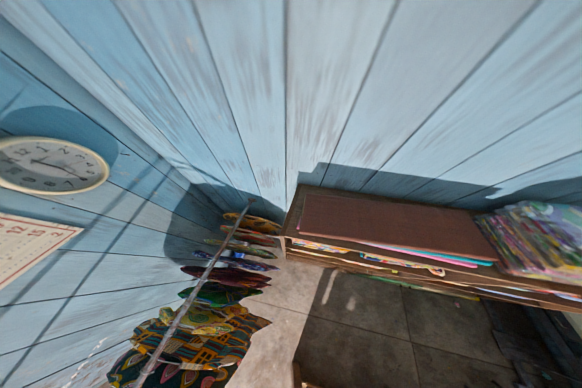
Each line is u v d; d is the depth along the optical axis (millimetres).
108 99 486
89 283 618
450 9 210
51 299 531
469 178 475
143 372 496
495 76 259
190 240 1146
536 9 196
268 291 1847
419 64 266
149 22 289
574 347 1404
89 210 554
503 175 439
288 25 255
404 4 214
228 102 412
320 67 298
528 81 256
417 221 485
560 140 327
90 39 338
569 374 1391
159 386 556
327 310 1728
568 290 419
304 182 696
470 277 610
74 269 562
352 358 1474
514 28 214
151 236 826
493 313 1693
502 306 1775
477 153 395
